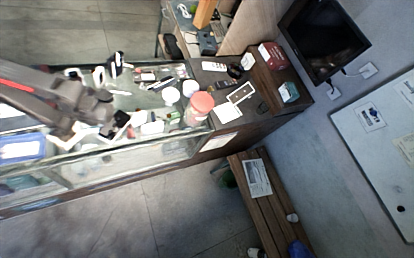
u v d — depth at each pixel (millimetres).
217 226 1730
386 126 959
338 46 898
